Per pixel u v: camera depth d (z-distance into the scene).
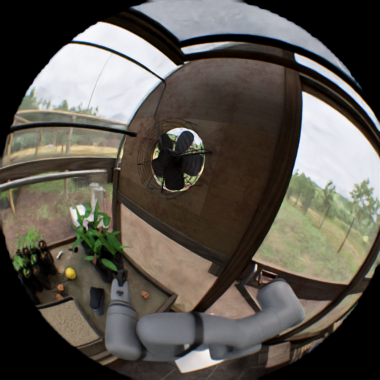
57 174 0.431
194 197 0.536
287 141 0.325
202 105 0.456
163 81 0.510
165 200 0.612
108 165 0.762
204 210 0.523
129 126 0.687
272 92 0.313
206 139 0.475
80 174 0.599
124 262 0.593
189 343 0.072
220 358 0.113
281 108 0.316
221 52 0.230
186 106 0.489
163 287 0.501
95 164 0.660
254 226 0.421
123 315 0.127
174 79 0.491
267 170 0.390
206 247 0.533
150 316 0.116
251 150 0.405
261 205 0.401
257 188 0.415
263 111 0.353
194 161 0.518
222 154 0.456
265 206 0.395
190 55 0.279
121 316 0.121
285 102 0.291
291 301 0.130
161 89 0.537
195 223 0.552
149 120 0.599
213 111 0.441
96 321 0.175
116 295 0.175
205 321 0.114
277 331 0.079
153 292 0.478
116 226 0.900
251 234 0.429
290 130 0.310
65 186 1.627
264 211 0.399
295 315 0.093
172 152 0.488
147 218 0.680
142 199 0.694
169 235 0.620
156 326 0.094
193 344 0.070
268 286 0.196
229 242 0.491
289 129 0.311
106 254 0.479
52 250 0.325
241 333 0.094
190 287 1.256
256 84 0.333
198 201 0.530
